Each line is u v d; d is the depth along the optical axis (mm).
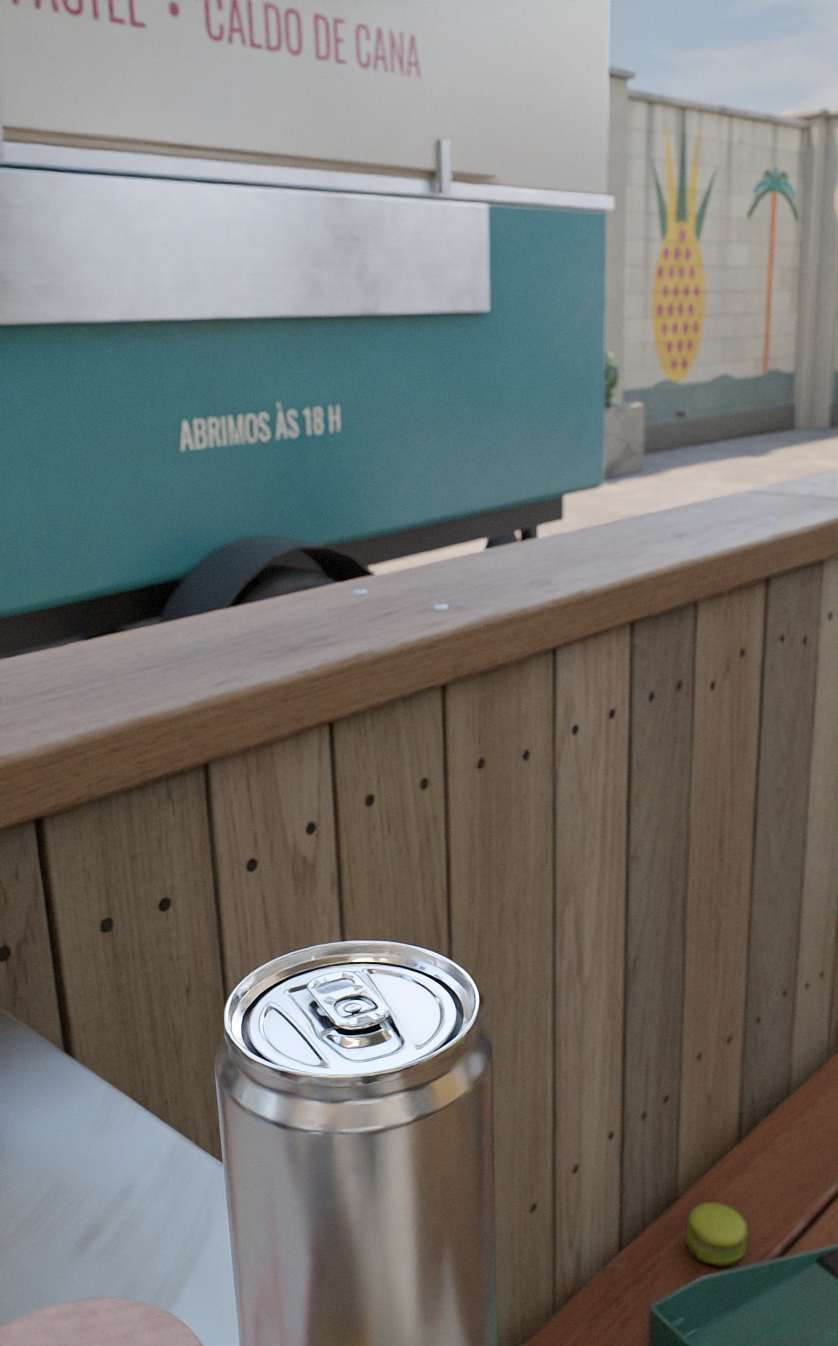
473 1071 248
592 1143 1008
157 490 2975
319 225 3186
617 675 914
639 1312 942
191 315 2930
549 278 4003
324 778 715
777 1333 914
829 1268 971
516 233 3839
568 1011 947
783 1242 1009
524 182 3828
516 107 3742
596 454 4374
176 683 646
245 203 2997
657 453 10441
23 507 2713
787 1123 1154
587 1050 977
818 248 11717
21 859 581
